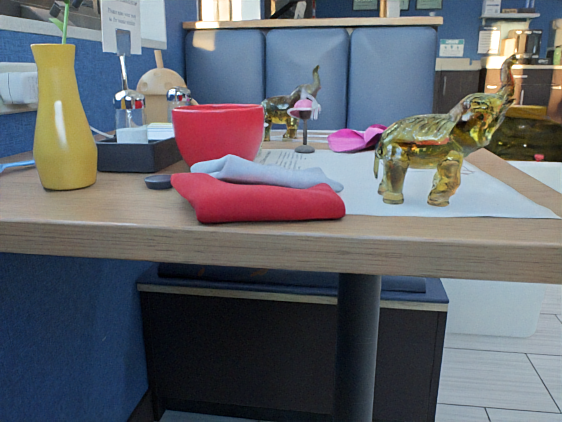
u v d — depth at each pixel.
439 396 1.317
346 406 0.706
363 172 0.537
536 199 0.423
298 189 0.378
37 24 0.724
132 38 0.633
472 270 0.326
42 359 0.771
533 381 1.375
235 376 1.148
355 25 1.260
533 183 0.485
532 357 1.493
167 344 1.153
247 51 1.299
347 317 0.668
